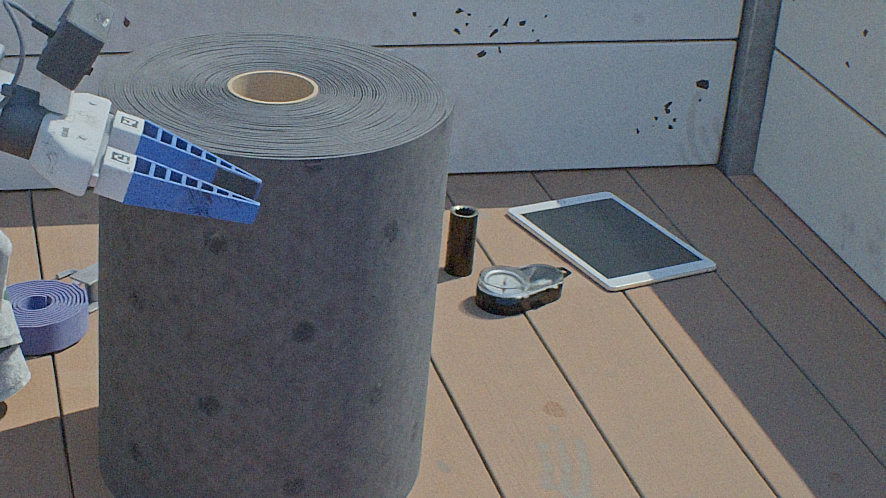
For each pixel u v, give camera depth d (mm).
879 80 2046
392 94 1553
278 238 1449
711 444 1772
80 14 1214
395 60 1633
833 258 2171
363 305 1502
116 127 1287
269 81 1596
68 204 2259
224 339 1498
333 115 1504
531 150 2369
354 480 1586
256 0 2214
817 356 1943
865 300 2069
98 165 1239
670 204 2307
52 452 1733
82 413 1801
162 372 1543
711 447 1767
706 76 2357
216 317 1491
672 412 1828
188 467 1570
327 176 1429
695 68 2349
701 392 1868
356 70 1605
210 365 1514
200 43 1661
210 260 1470
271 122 1487
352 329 1507
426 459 1738
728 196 2335
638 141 2387
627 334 1980
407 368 1583
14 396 1828
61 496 1665
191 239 1469
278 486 1561
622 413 1824
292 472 1556
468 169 2368
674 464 1737
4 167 2267
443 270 2115
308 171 1424
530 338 1967
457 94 2314
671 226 2245
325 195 1437
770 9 2296
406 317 1550
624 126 2373
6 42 2191
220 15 2216
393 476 1629
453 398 1847
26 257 2119
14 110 1245
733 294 2076
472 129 2341
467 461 1736
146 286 1520
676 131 2388
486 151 2359
